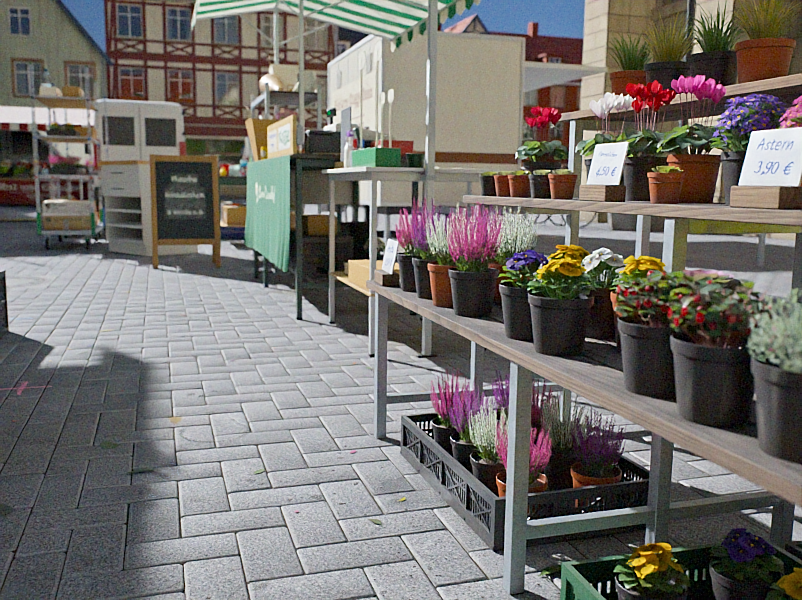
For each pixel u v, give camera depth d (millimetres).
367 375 2998
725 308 884
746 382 910
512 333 1434
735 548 1266
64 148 23758
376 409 2246
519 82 10241
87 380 2885
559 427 1854
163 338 3666
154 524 1677
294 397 2685
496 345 1412
